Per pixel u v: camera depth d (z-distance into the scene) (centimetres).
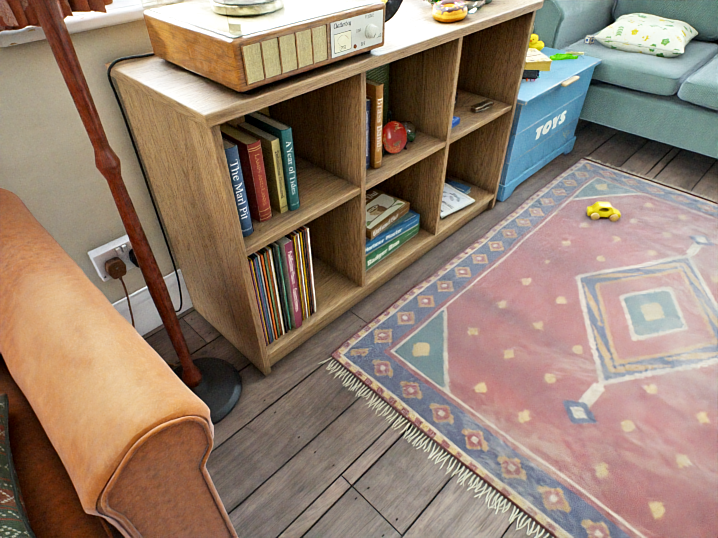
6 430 70.2
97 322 66.5
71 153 110.2
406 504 107.9
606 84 221.4
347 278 155.0
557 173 220.2
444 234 180.6
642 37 210.5
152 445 54.6
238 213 106.7
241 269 108.6
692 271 166.4
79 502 67.9
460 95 176.6
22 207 93.2
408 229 166.0
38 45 96.4
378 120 126.1
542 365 136.3
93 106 77.3
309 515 106.2
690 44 227.7
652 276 164.6
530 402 127.0
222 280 121.8
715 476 111.4
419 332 146.1
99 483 52.3
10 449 69.2
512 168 196.7
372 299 158.2
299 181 130.3
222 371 132.6
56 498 67.7
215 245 113.1
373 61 106.5
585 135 250.0
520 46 157.3
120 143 117.3
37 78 98.9
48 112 103.1
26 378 63.8
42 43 96.8
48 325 65.8
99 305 70.9
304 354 140.8
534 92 179.5
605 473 112.2
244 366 137.7
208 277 128.9
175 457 58.7
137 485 55.9
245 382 133.4
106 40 104.8
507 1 146.0
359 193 128.1
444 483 111.4
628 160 229.1
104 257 124.4
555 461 114.5
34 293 70.5
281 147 108.3
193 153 96.5
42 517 65.4
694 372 133.9
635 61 207.6
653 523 103.6
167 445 56.5
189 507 66.0
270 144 106.5
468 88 178.6
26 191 107.1
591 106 226.9
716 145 199.0
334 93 117.0
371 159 134.2
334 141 125.9
